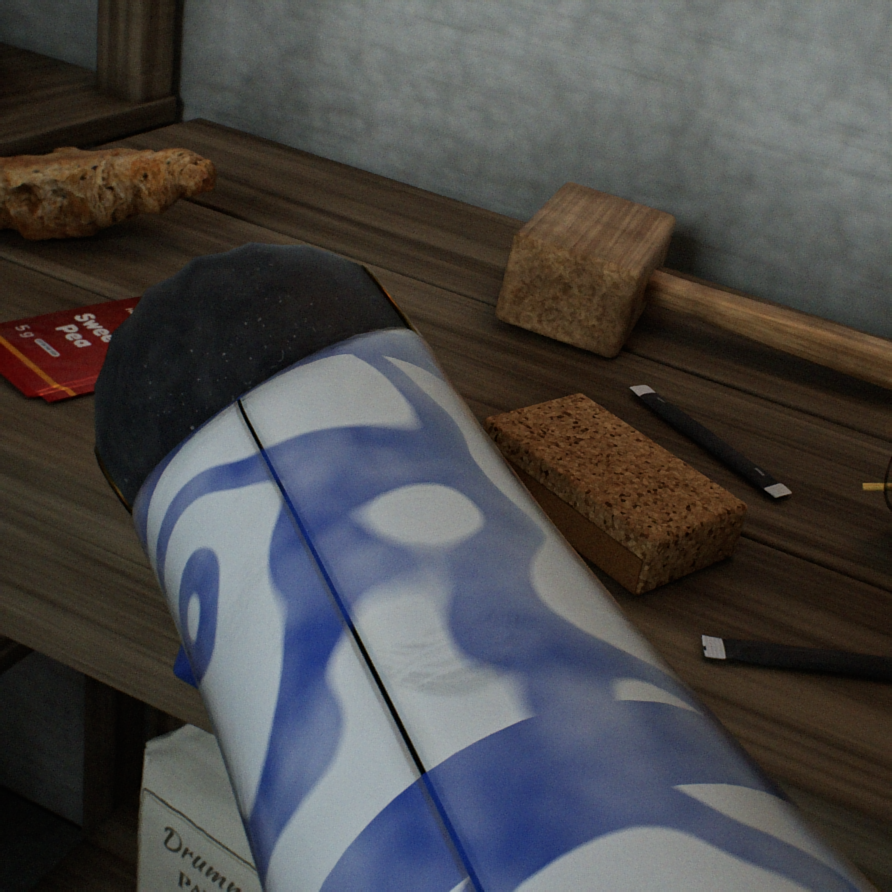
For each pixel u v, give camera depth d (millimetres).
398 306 276
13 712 1356
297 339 254
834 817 446
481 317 745
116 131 926
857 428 707
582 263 702
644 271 710
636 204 795
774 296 863
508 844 131
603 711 148
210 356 251
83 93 942
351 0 905
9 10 1025
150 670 565
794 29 795
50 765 1364
